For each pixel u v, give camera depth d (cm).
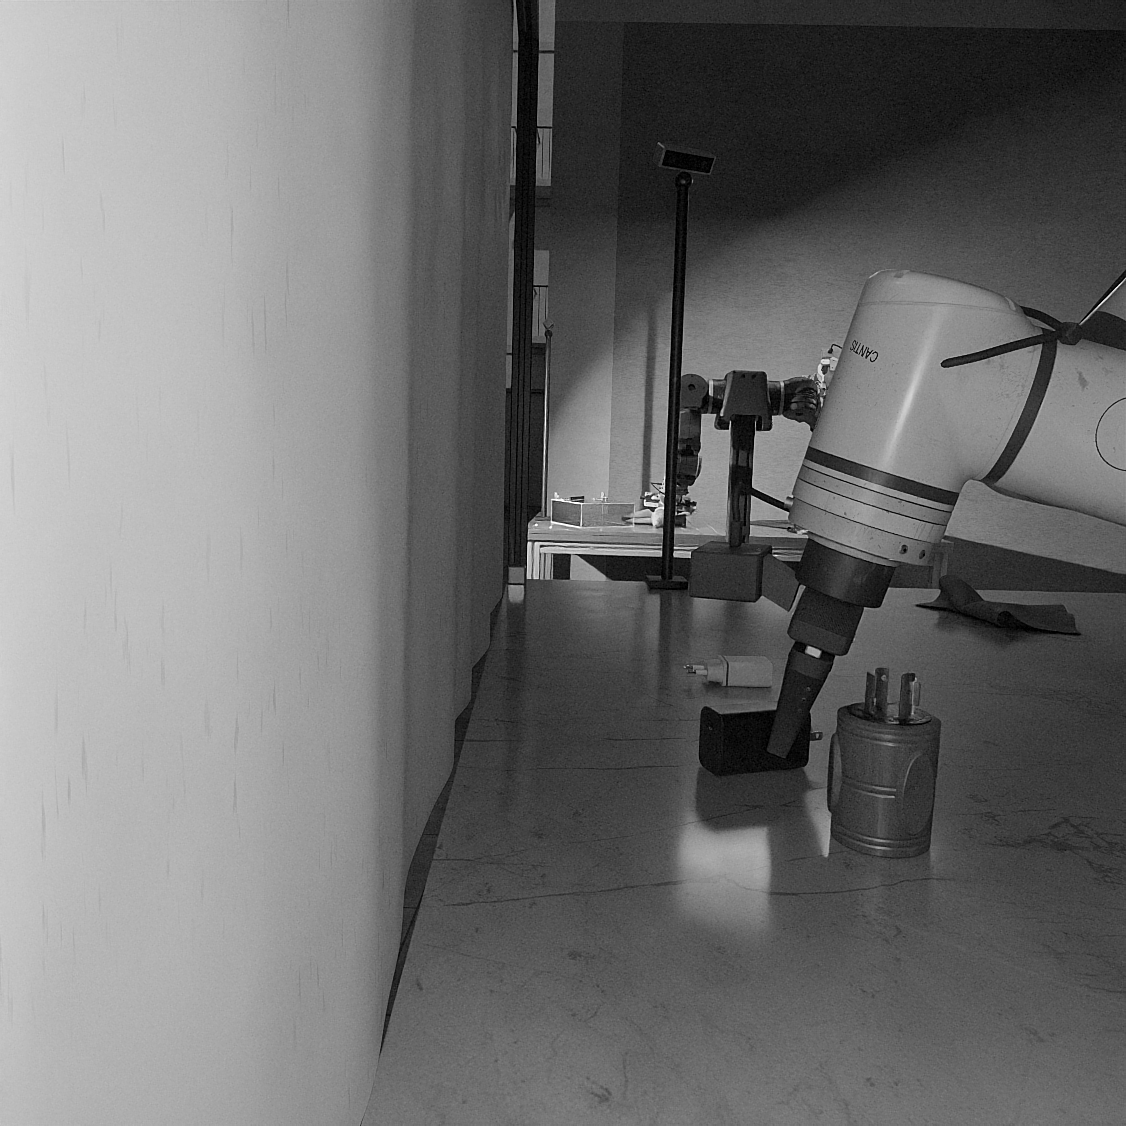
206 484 18.6
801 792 62.4
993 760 70.0
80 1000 14.1
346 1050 29.4
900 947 43.3
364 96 28.6
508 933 43.6
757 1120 31.9
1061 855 53.7
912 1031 37.0
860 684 91.5
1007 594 152.5
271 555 22.1
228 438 19.5
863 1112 32.4
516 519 151.1
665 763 67.4
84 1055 14.3
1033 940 44.2
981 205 350.6
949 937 44.3
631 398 364.4
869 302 59.4
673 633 113.6
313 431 24.9
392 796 38.0
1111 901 48.3
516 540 151.5
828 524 60.3
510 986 39.3
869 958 42.3
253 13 20.1
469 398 76.7
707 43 347.0
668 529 149.3
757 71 347.6
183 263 17.3
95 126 14.0
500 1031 36.3
